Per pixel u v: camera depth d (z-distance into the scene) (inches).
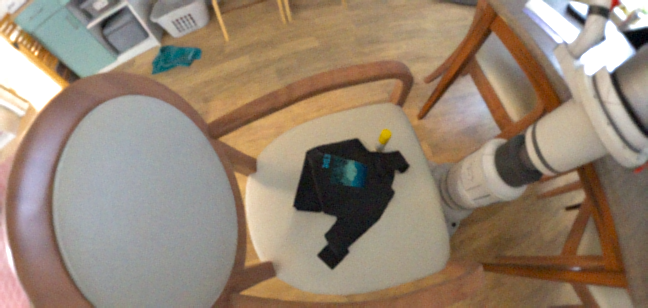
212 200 14.16
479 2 24.98
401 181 21.37
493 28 19.69
